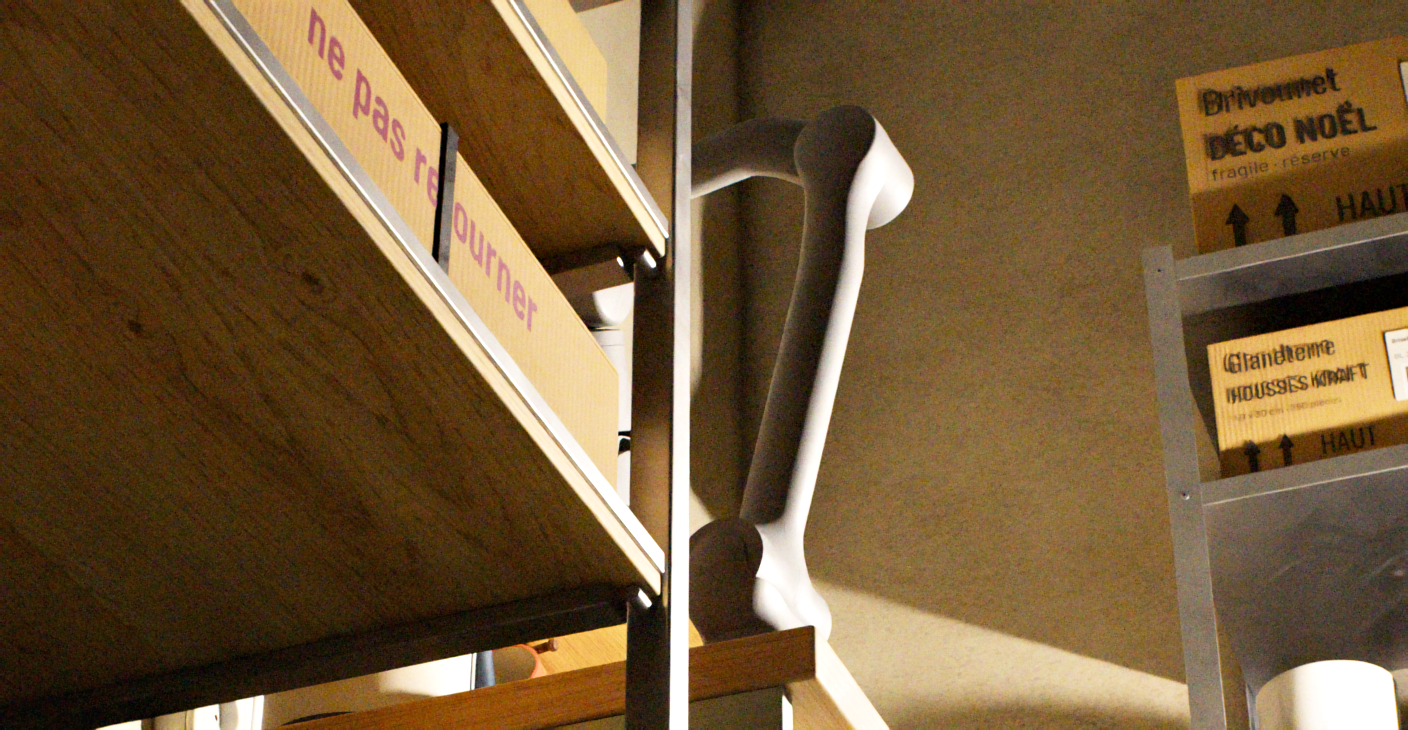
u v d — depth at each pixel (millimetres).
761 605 1699
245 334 1256
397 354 1271
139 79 1092
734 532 1717
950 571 3395
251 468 1360
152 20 1059
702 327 3539
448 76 1442
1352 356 2806
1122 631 3260
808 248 1839
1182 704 3183
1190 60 3624
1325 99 2985
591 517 1402
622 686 1610
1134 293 3482
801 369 1795
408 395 1302
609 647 2702
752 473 1779
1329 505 2748
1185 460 2781
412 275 1225
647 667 1463
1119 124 3620
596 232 1566
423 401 1306
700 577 1702
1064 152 3634
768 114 3877
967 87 3755
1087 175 3601
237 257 1202
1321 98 2987
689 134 1666
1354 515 2764
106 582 1463
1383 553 2832
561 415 1423
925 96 3778
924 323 3591
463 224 1337
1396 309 2812
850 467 3530
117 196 1162
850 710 1616
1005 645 3315
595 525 1409
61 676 1561
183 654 1536
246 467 1359
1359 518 2770
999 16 3795
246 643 1524
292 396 1302
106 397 1302
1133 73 3652
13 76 1088
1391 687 2662
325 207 1170
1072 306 3510
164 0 1049
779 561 1724
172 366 1279
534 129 1482
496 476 1367
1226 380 2851
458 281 1319
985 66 3761
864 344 3614
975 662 3321
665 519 1504
